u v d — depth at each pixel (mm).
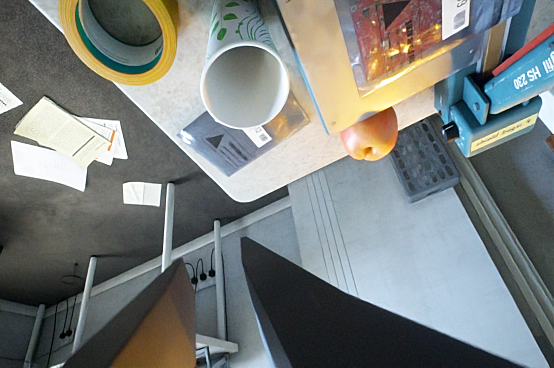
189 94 379
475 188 1371
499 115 352
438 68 333
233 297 1822
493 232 1257
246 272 50
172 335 53
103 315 2286
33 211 1651
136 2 293
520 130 369
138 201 1733
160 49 298
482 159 1490
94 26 289
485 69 344
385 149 394
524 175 1376
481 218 1299
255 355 1609
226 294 1854
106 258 2157
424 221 1373
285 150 486
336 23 276
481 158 1494
